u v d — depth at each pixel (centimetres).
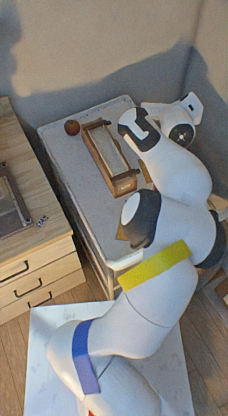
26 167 127.4
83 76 145.5
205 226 62.8
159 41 150.3
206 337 178.1
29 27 118.0
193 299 187.3
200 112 105.8
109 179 124.0
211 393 166.5
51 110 152.4
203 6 144.8
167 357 99.4
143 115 89.9
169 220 59.7
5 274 125.5
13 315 169.5
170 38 152.0
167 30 147.6
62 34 125.7
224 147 171.1
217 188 194.1
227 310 170.9
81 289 190.6
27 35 119.9
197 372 170.6
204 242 62.1
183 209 61.9
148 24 140.3
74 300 187.8
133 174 124.9
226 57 143.9
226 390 167.0
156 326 57.0
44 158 177.0
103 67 146.8
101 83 153.5
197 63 163.7
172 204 61.5
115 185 122.7
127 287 59.6
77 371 63.2
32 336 102.6
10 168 127.3
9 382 170.0
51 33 123.4
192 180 64.1
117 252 118.9
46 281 152.6
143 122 84.3
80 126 136.6
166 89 178.8
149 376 97.2
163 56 158.7
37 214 117.7
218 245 63.0
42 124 156.7
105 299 187.8
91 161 138.1
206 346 176.1
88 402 63.1
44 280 150.3
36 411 93.8
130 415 60.3
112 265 103.6
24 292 150.5
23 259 122.4
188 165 65.6
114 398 61.2
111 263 105.8
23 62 127.3
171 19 144.0
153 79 167.8
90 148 134.9
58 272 150.6
